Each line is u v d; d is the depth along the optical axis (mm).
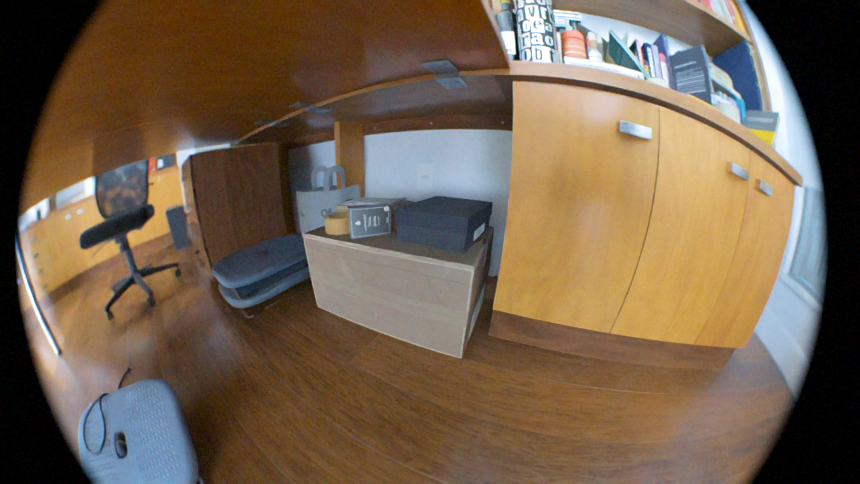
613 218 382
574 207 420
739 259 189
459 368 548
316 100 582
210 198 689
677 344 361
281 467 253
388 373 531
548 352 572
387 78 463
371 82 484
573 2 400
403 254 542
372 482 266
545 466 269
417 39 276
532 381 484
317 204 979
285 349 568
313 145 1298
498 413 411
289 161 1461
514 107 409
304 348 584
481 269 606
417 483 270
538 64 335
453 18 210
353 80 456
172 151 643
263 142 1186
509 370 529
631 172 333
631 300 401
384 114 847
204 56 161
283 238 981
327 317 731
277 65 292
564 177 412
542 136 405
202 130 541
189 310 632
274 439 308
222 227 766
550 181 429
